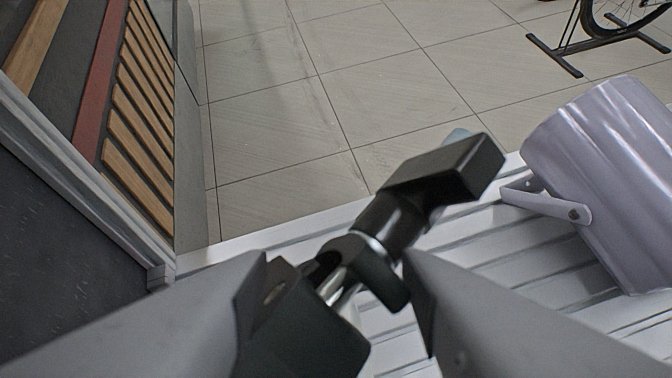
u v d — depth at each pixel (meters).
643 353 0.057
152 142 1.006
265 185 1.538
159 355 0.057
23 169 0.336
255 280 0.097
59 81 0.663
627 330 0.434
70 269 0.363
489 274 0.480
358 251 0.095
